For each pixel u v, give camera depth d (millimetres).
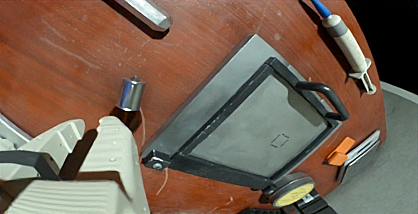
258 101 129
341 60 147
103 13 91
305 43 130
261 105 132
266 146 155
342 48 129
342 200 296
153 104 127
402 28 712
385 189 224
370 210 217
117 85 115
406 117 276
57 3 78
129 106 105
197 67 121
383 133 270
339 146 216
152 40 107
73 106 113
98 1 86
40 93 102
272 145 157
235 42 119
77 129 71
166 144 131
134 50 107
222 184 190
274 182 196
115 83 114
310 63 140
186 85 126
